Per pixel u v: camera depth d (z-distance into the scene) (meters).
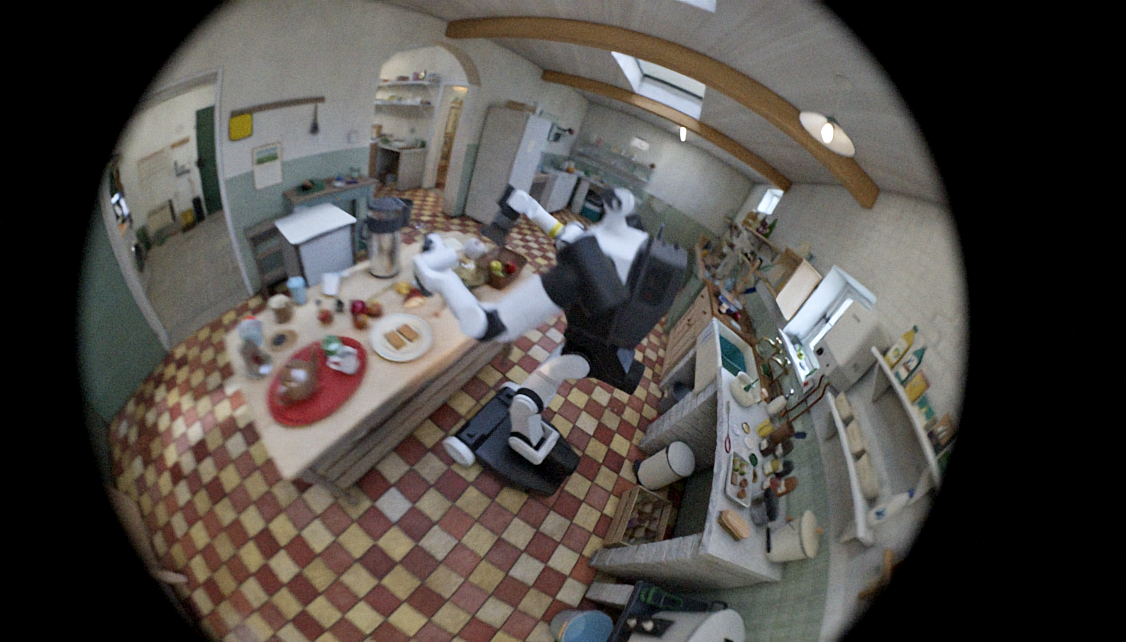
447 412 1.604
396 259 1.132
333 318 0.908
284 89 0.848
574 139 4.977
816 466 0.606
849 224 0.812
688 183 4.274
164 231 1.367
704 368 1.494
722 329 1.780
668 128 3.613
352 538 0.886
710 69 0.842
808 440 0.747
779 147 1.337
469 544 1.070
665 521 1.211
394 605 0.705
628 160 4.707
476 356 1.777
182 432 0.666
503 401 1.551
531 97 3.085
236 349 0.634
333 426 0.638
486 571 0.980
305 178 1.543
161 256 1.254
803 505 0.547
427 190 4.303
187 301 1.221
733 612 0.333
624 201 0.552
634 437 1.838
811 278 1.157
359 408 0.710
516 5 0.947
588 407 1.939
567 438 1.704
